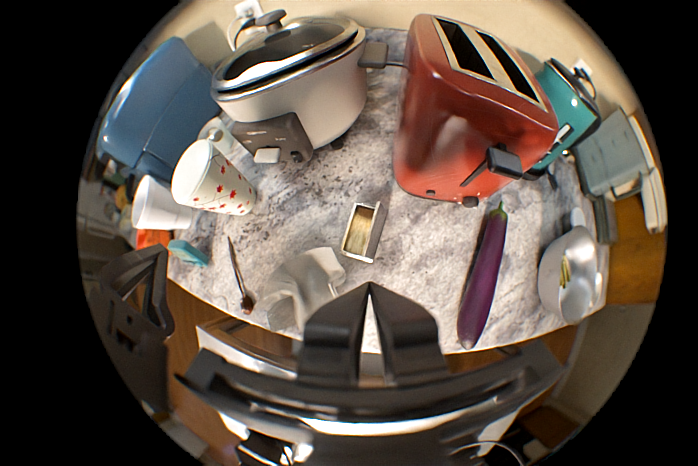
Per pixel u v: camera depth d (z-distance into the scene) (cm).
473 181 18.9
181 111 19.3
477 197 23.0
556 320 22.6
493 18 14.5
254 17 16.6
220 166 17.0
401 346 6.0
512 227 26.7
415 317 6.8
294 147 21.6
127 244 87.1
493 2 10.1
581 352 71.4
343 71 16.1
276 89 13.6
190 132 24.4
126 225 23.4
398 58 33.1
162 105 13.3
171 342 93.5
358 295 10.2
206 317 104.9
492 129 11.0
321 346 6.0
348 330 6.2
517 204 27.5
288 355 102.3
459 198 24.3
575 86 8.1
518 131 10.2
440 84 9.9
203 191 15.3
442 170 18.1
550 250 21.8
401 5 18.4
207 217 27.3
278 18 9.7
